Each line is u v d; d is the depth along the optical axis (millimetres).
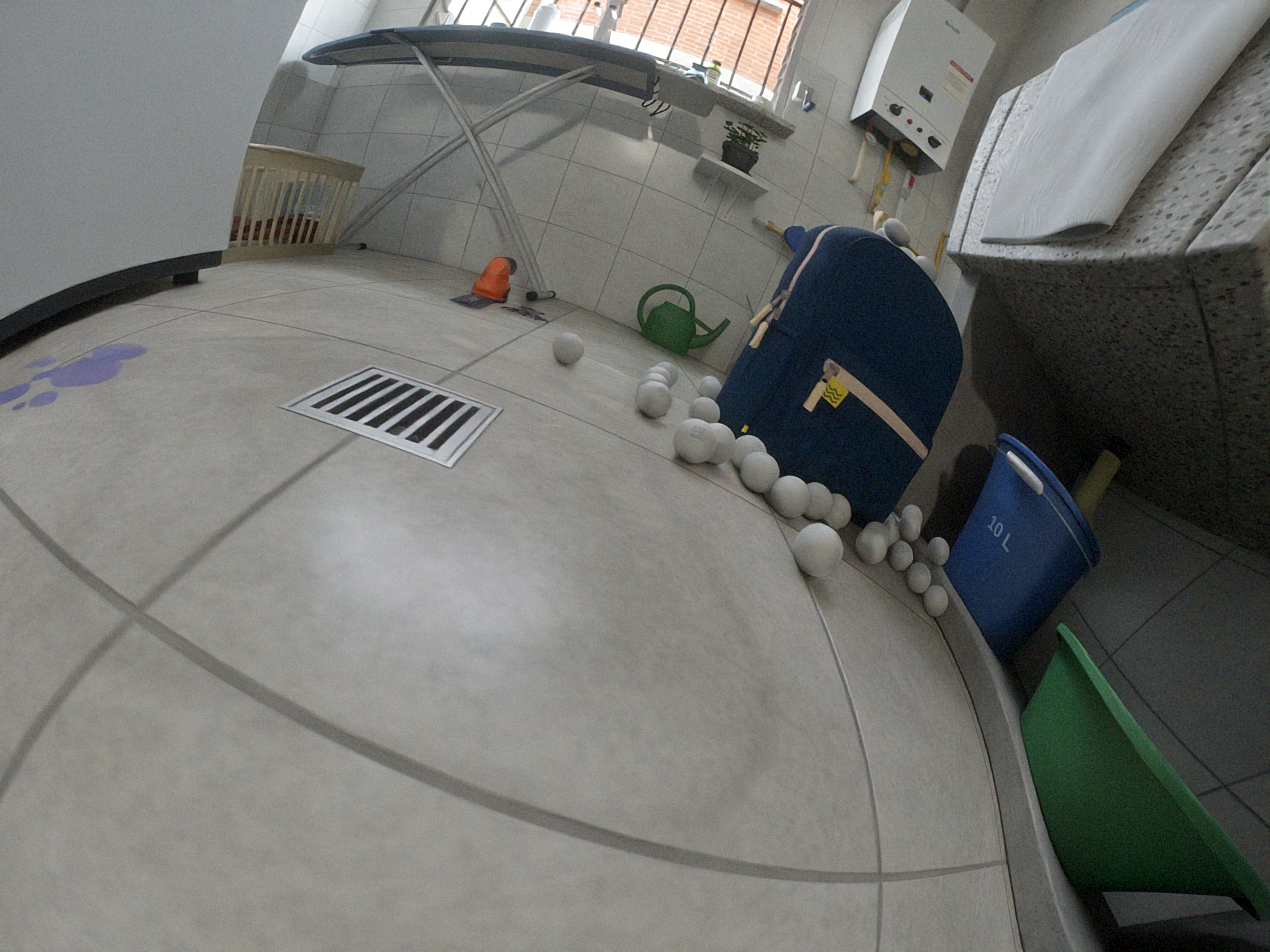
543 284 1085
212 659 105
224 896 66
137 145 172
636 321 1233
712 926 84
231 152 314
